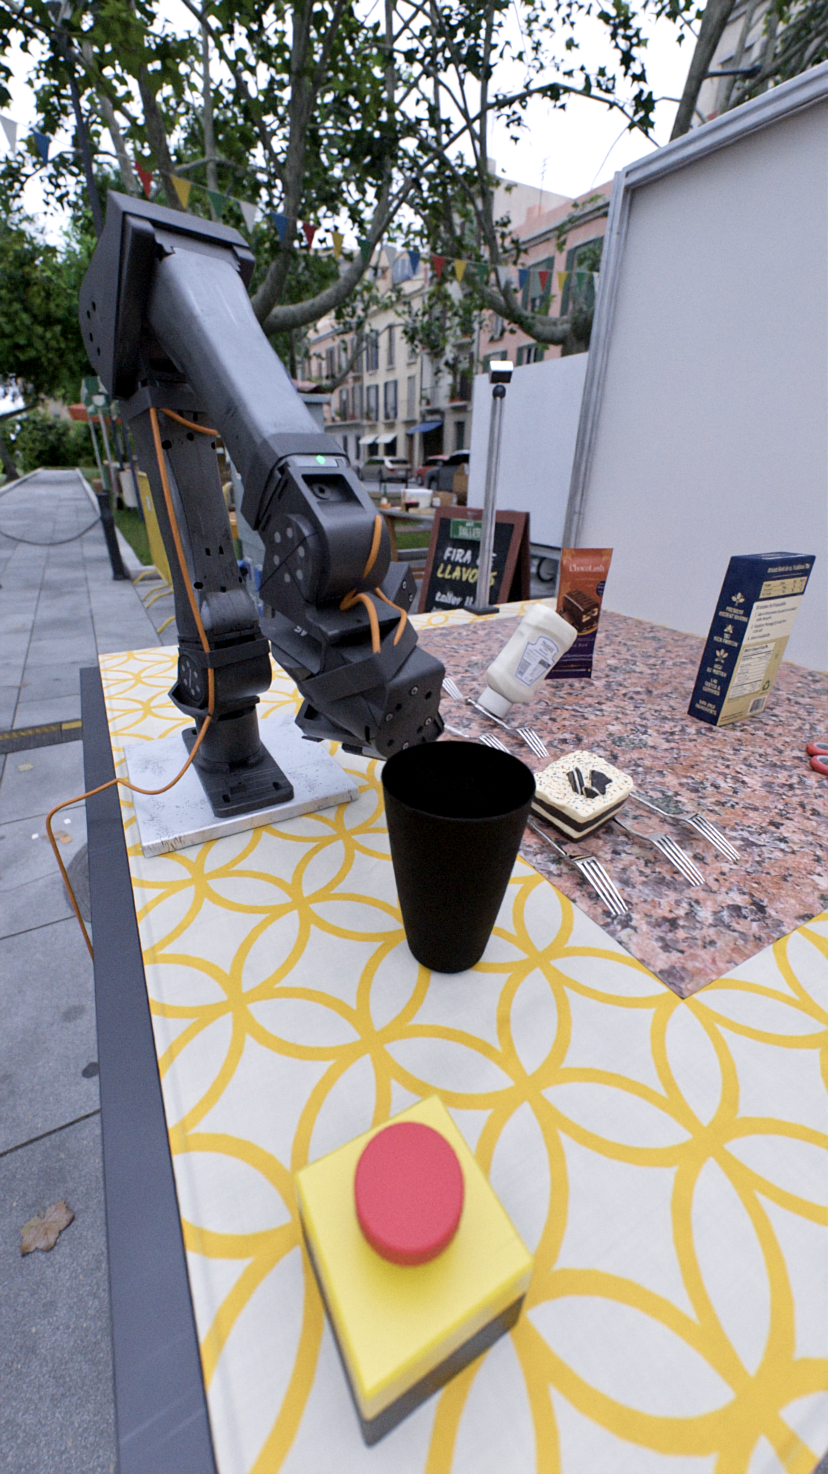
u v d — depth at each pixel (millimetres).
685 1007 346
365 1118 285
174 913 411
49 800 2028
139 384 405
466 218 8696
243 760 550
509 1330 215
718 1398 201
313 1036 325
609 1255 237
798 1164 269
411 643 358
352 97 8558
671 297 1008
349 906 420
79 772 2210
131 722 705
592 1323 218
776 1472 187
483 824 284
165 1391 203
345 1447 190
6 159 8485
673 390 1040
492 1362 208
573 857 452
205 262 353
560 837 499
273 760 569
